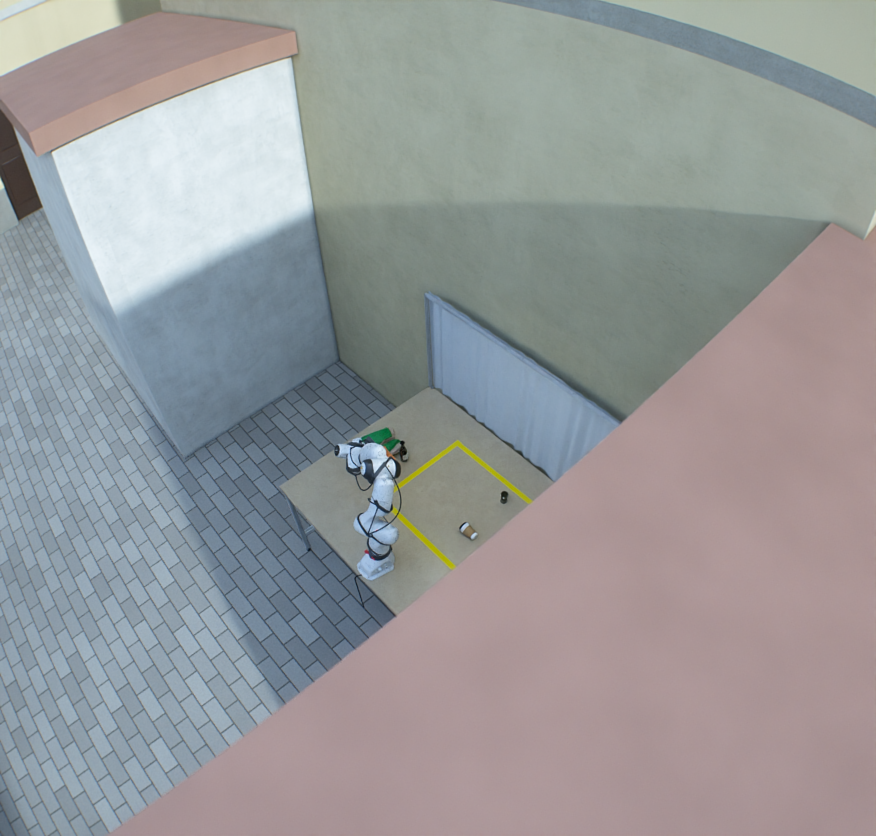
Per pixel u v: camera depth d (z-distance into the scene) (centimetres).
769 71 168.1
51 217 467.7
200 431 502.7
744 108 183.6
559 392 341.7
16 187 788.8
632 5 189.1
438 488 389.6
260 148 393.2
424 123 312.1
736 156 197.4
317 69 351.8
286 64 365.5
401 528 370.7
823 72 154.0
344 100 350.9
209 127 356.0
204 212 392.0
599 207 260.6
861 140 157.8
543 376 338.0
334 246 465.6
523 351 361.7
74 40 707.8
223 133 366.0
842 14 136.8
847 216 176.8
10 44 635.3
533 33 228.5
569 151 254.3
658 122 213.4
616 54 207.8
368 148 361.9
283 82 372.9
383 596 341.6
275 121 388.1
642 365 294.8
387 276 430.9
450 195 331.4
